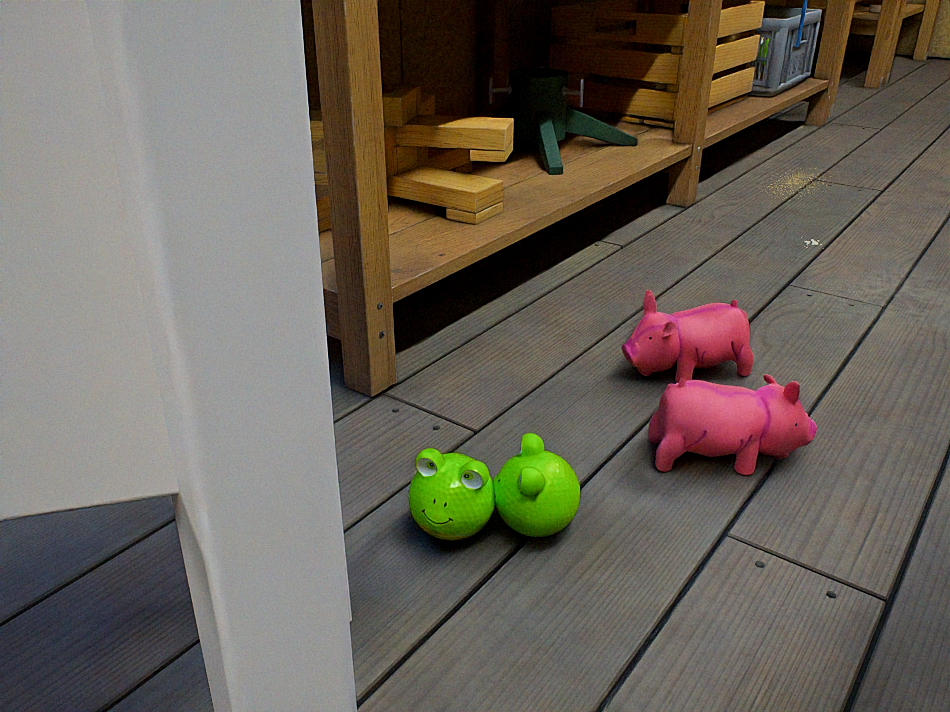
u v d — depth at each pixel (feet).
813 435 2.587
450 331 3.530
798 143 6.552
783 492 2.523
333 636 0.457
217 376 0.357
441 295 3.873
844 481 2.572
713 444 2.520
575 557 2.266
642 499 2.494
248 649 0.431
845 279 4.040
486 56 5.518
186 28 0.294
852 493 2.518
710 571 2.217
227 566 0.403
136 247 0.366
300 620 0.441
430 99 4.224
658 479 2.584
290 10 0.309
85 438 0.423
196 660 1.951
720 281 4.015
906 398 3.021
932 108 7.767
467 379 3.160
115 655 1.967
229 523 0.393
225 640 0.424
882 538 2.333
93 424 0.420
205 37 0.299
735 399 2.546
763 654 1.964
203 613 0.487
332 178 2.706
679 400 2.545
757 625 2.045
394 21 4.838
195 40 0.297
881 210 5.013
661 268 4.176
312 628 0.447
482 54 5.531
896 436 2.797
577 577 2.197
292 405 0.382
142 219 0.321
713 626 2.043
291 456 0.394
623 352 3.101
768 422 2.526
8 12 0.329
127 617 2.075
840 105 7.908
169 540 2.335
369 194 2.706
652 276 4.081
